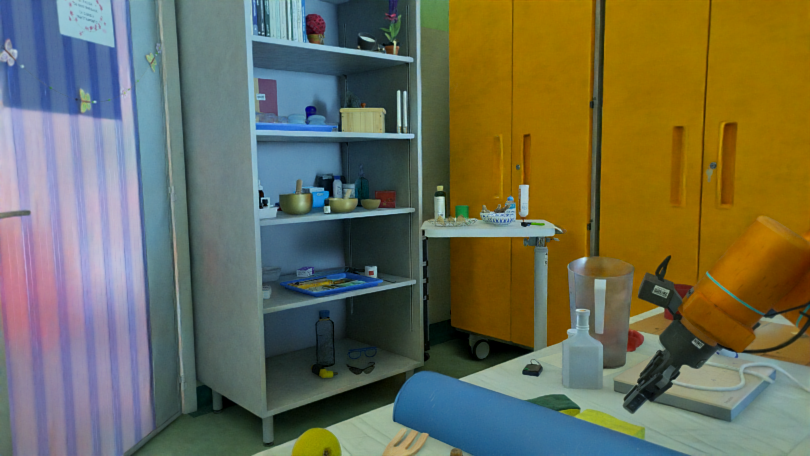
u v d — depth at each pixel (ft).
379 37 10.266
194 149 9.109
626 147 9.043
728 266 3.054
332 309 11.423
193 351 9.629
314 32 8.613
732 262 3.044
